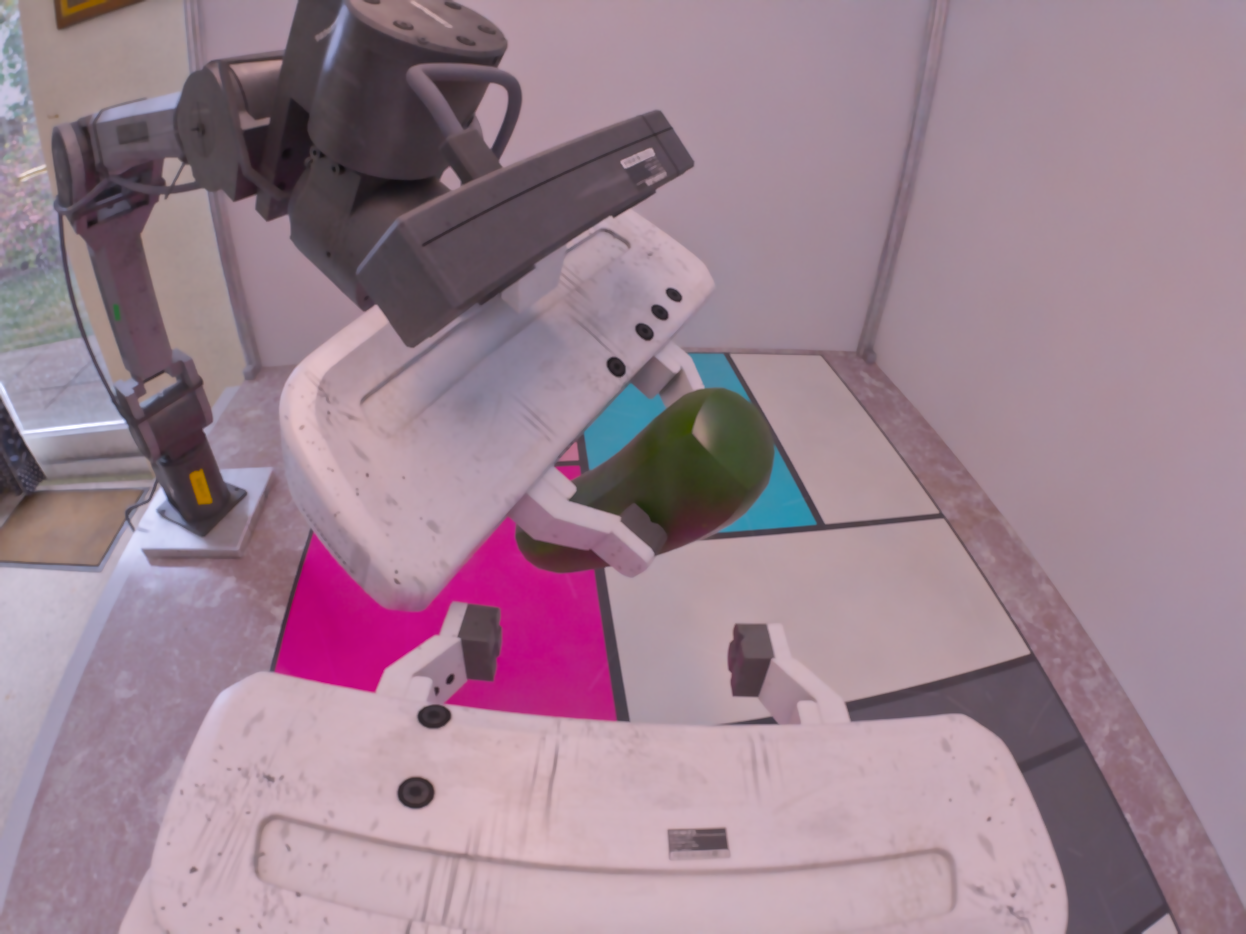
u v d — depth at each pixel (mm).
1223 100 285
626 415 783
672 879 96
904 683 479
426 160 178
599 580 561
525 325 205
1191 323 377
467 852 94
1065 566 559
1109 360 485
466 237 126
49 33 686
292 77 161
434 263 119
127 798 316
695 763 118
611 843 100
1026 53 503
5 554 1226
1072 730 427
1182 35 300
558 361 201
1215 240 335
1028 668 487
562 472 683
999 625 531
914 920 83
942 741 123
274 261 740
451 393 177
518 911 87
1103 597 499
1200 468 380
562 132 709
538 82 660
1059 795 377
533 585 550
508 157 719
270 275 752
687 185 781
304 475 143
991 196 630
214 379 1350
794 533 628
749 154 761
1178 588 402
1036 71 498
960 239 708
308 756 106
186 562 518
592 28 623
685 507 190
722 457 177
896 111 731
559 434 189
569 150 153
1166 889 288
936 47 653
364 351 161
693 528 198
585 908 89
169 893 71
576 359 205
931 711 454
